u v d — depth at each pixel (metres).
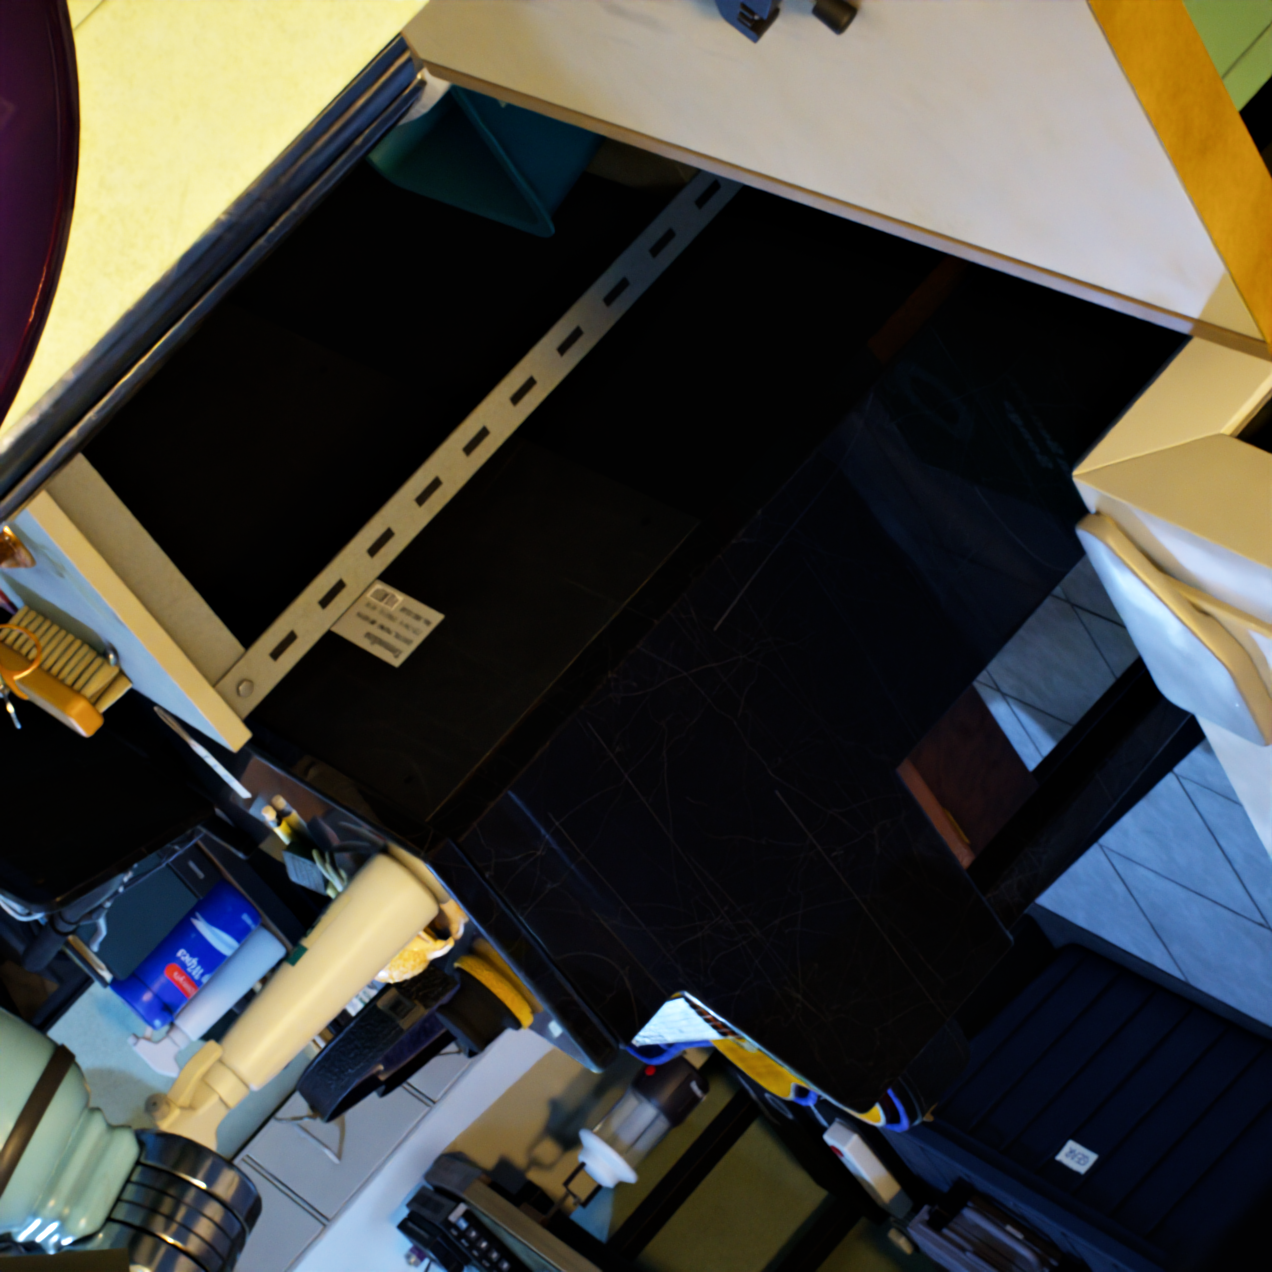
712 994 2.640
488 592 2.620
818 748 2.629
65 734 3.075
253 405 2.924
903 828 2.703
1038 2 1.200
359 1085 4.018
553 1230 5.193
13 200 0.820
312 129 1.922
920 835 2.716
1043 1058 5.006
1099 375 2.682
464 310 3.126
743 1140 5.958
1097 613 4.092
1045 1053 5.011
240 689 2.571
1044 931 5.211
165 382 3.009
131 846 2.907
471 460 2.634
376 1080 4.053
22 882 2.903
